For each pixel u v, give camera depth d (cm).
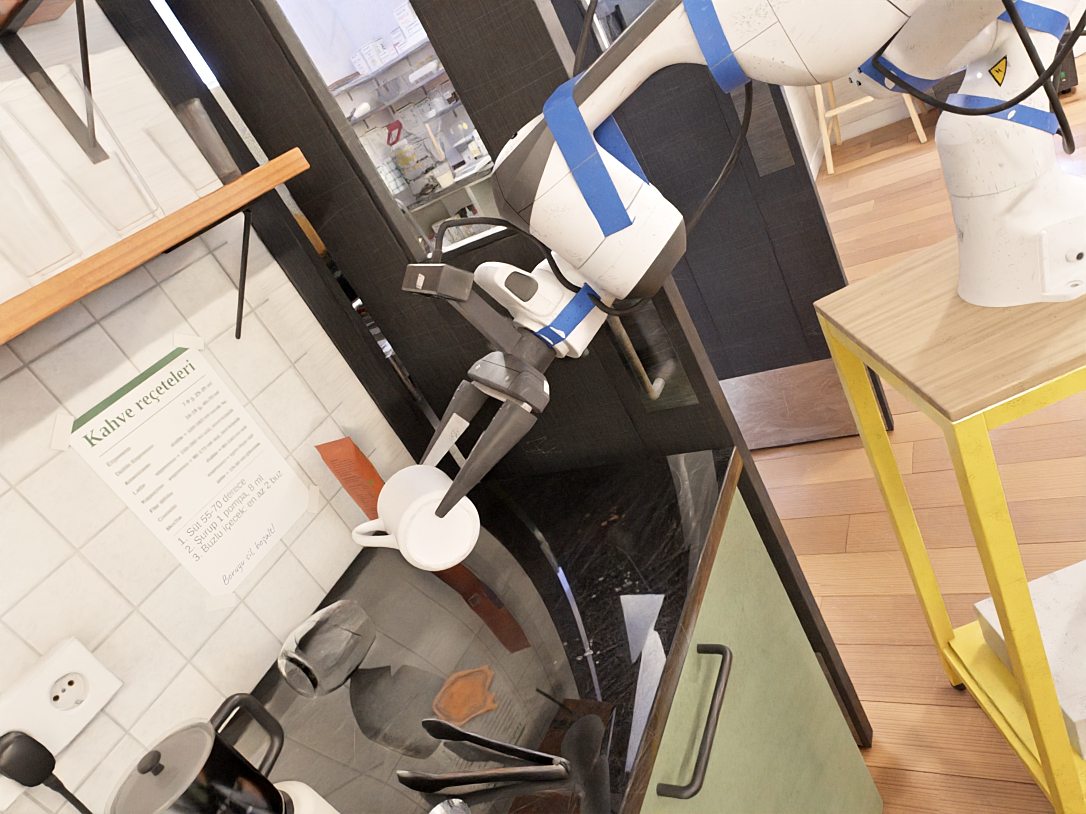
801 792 96.8
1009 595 89.3
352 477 108.4
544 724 70.5
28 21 89.5
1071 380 76.8
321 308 119.8
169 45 106.3
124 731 85.9
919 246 306.2
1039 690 96.9
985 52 77.1
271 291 113.6
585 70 61.1
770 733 91.7
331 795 76.2
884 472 122.3
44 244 88.5
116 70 99.4
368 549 117.3
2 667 77.5
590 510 96.8
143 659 88.9
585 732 67.5
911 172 374.9
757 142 184.1
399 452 129.7
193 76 108.6
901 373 87.0
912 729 144.6
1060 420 192.1
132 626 88.5
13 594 79.3
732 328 218.4
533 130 59.4
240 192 83.6
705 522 83.8
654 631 73.7
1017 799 126.5
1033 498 176.0
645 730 64.6
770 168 186.6
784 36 48.7
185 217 77.6
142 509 91.6
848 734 117.2
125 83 100.1
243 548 101.6
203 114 108.1
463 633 88.0
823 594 181.9
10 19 85.3
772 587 100.8
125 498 90.2
